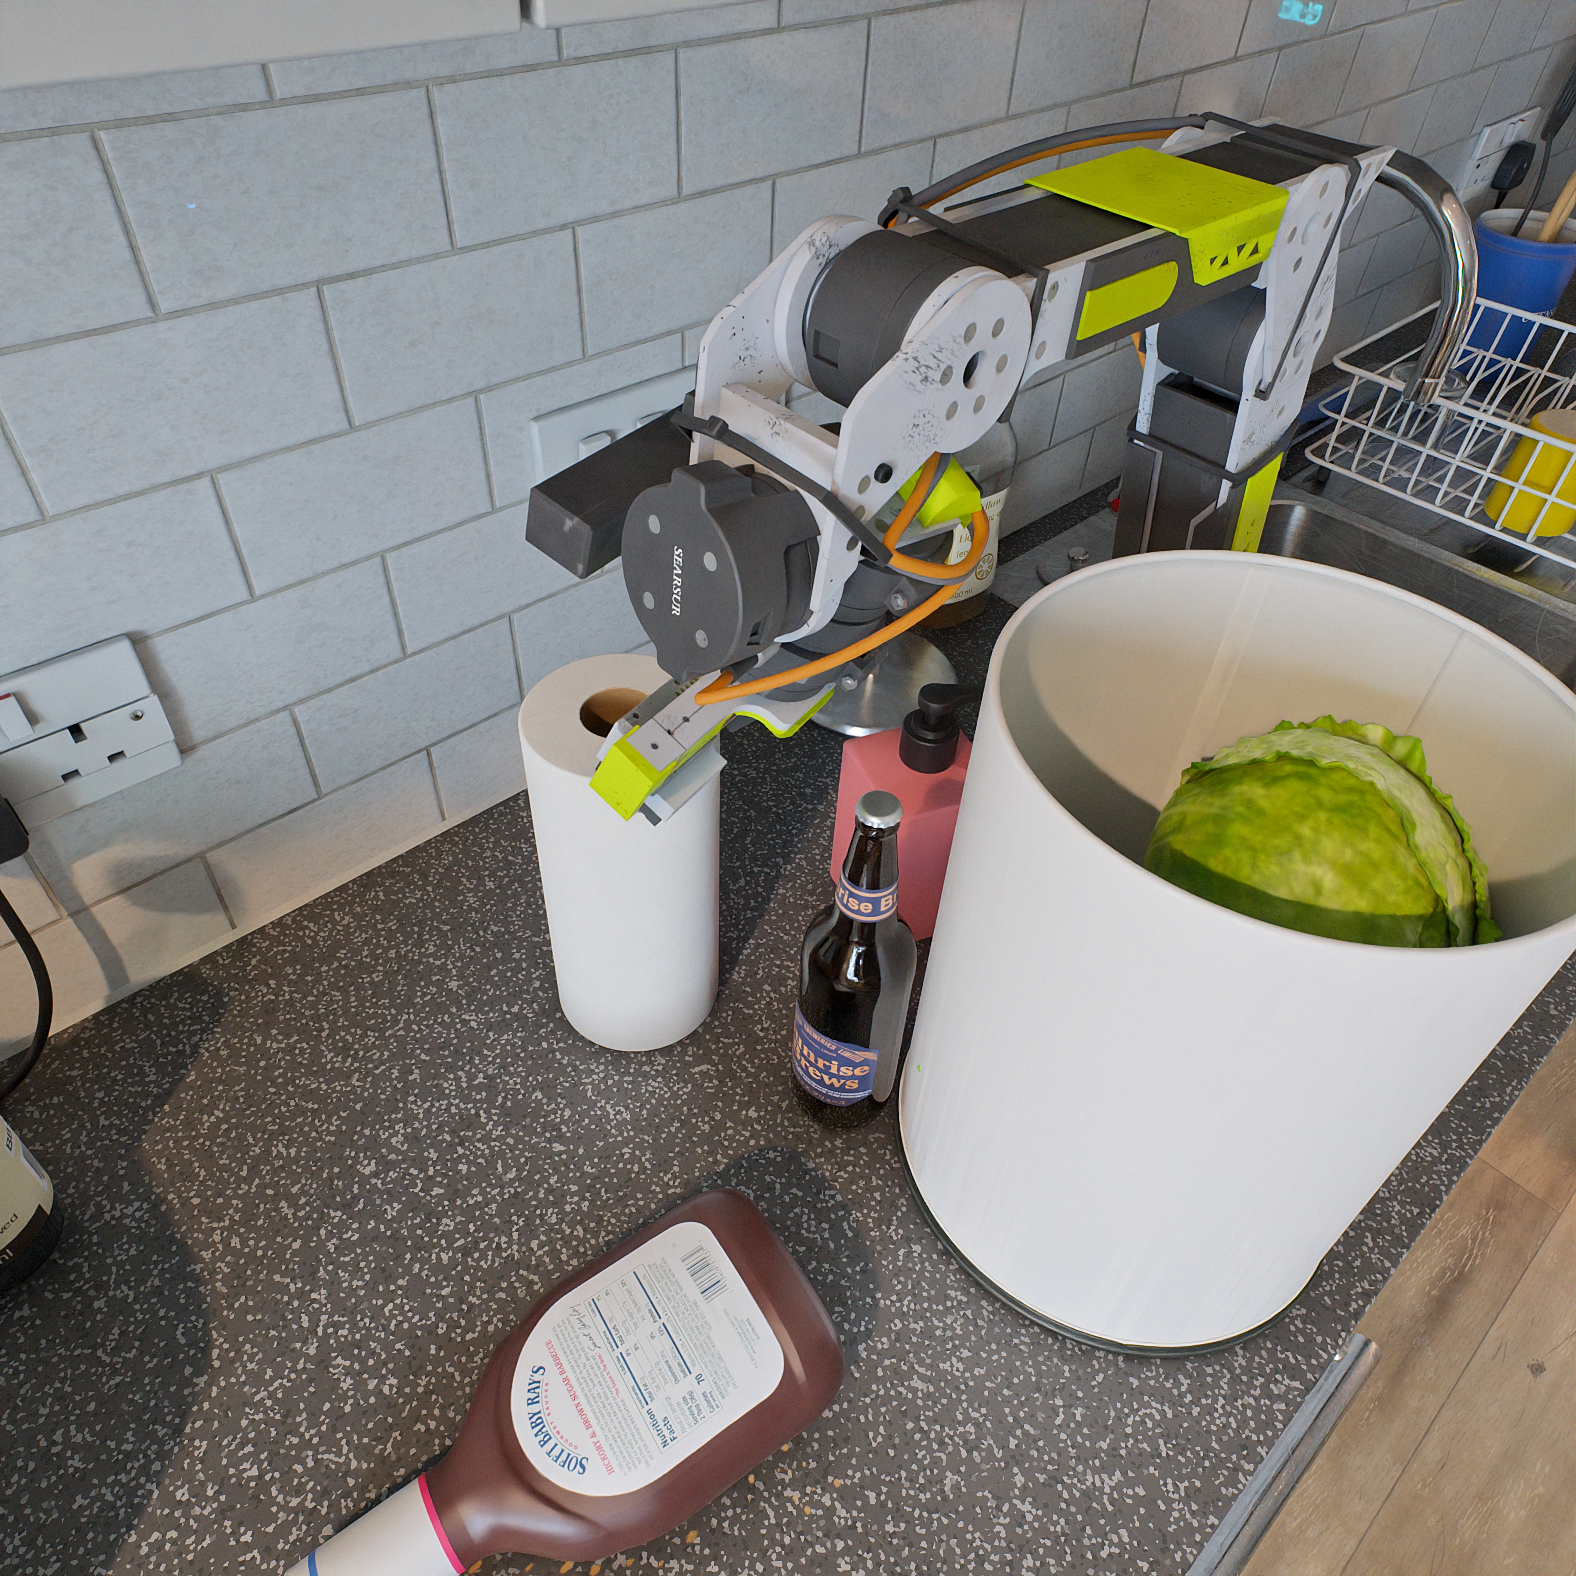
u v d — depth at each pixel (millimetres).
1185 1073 434
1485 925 479
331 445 616
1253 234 446
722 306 748
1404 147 1305
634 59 620
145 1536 515
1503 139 1458
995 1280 600
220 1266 598
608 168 642
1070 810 656
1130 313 417
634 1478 487
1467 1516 1371
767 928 773
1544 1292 1566
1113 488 1227
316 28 223
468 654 756
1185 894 384
